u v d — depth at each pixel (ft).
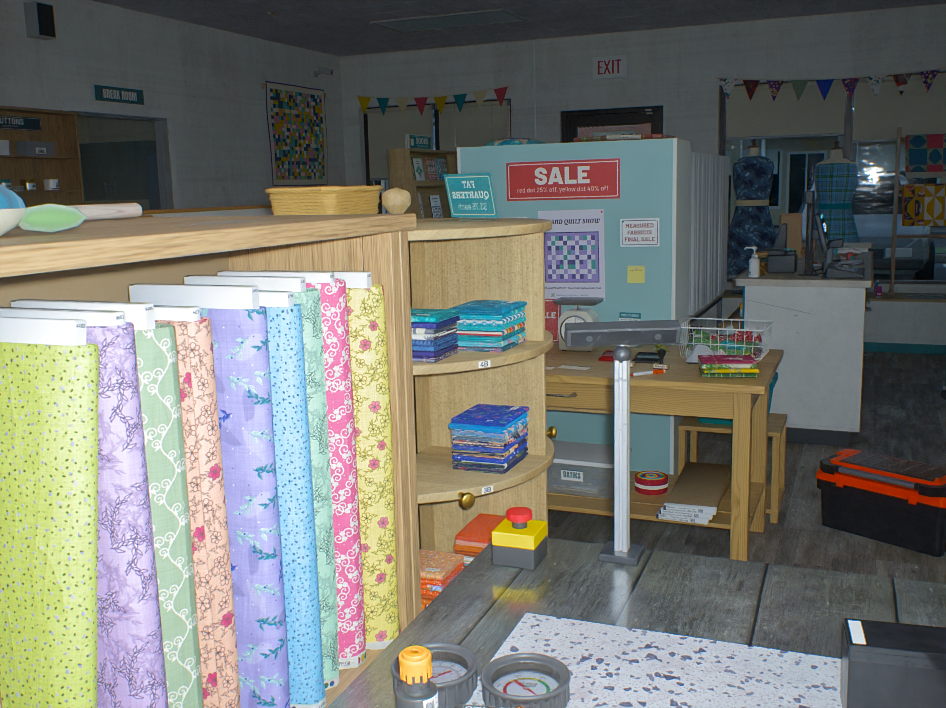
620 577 4.557
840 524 12.892
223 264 4.937
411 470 4.902
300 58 30.271
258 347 3.779
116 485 3.092
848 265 19.039
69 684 2.920
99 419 3.057
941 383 21.859
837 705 3.398
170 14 24.076
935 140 25.201
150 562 3.186
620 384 4.648
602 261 13.559
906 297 25.836
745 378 10.944
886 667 3.181
